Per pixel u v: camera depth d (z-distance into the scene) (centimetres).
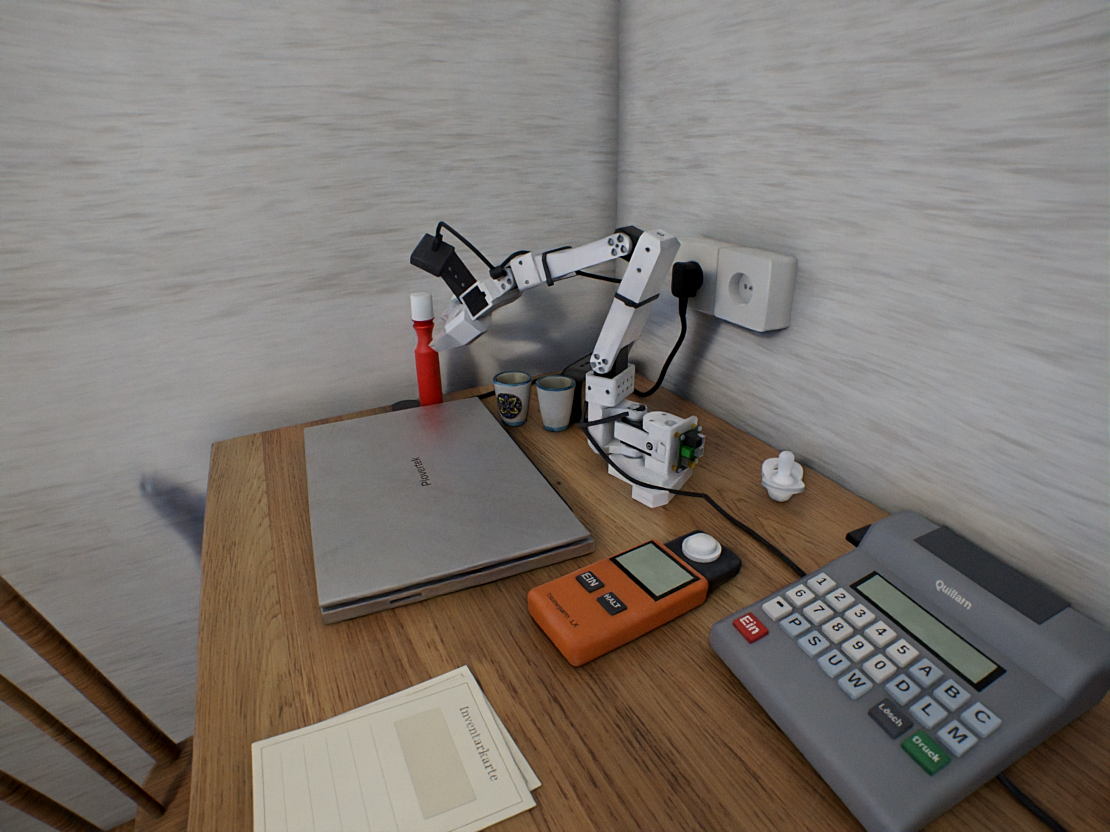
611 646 38.2
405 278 75.7
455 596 44.2
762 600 39.0
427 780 29.5
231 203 61.6
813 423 62.4
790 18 51.8
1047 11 34.7
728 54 60.1
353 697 34.9
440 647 39.3
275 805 27.6
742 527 51.5
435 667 37.6
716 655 38.3
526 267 55.8
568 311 90.1
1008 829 26.1
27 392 57.6
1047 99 35.6
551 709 34.5
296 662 37.3
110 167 54.1
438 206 74.1
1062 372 38.4
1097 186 34.3
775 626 36.6
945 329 46.2
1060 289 37.4
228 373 68.7
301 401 75.0
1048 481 40.7
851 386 56.8
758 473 61.0
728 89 61.6
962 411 46.3
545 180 79.8
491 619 41.9
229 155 59.5
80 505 64.7
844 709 30.2
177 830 51.3
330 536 47.3
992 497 45.1
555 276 55.0
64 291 56.1
